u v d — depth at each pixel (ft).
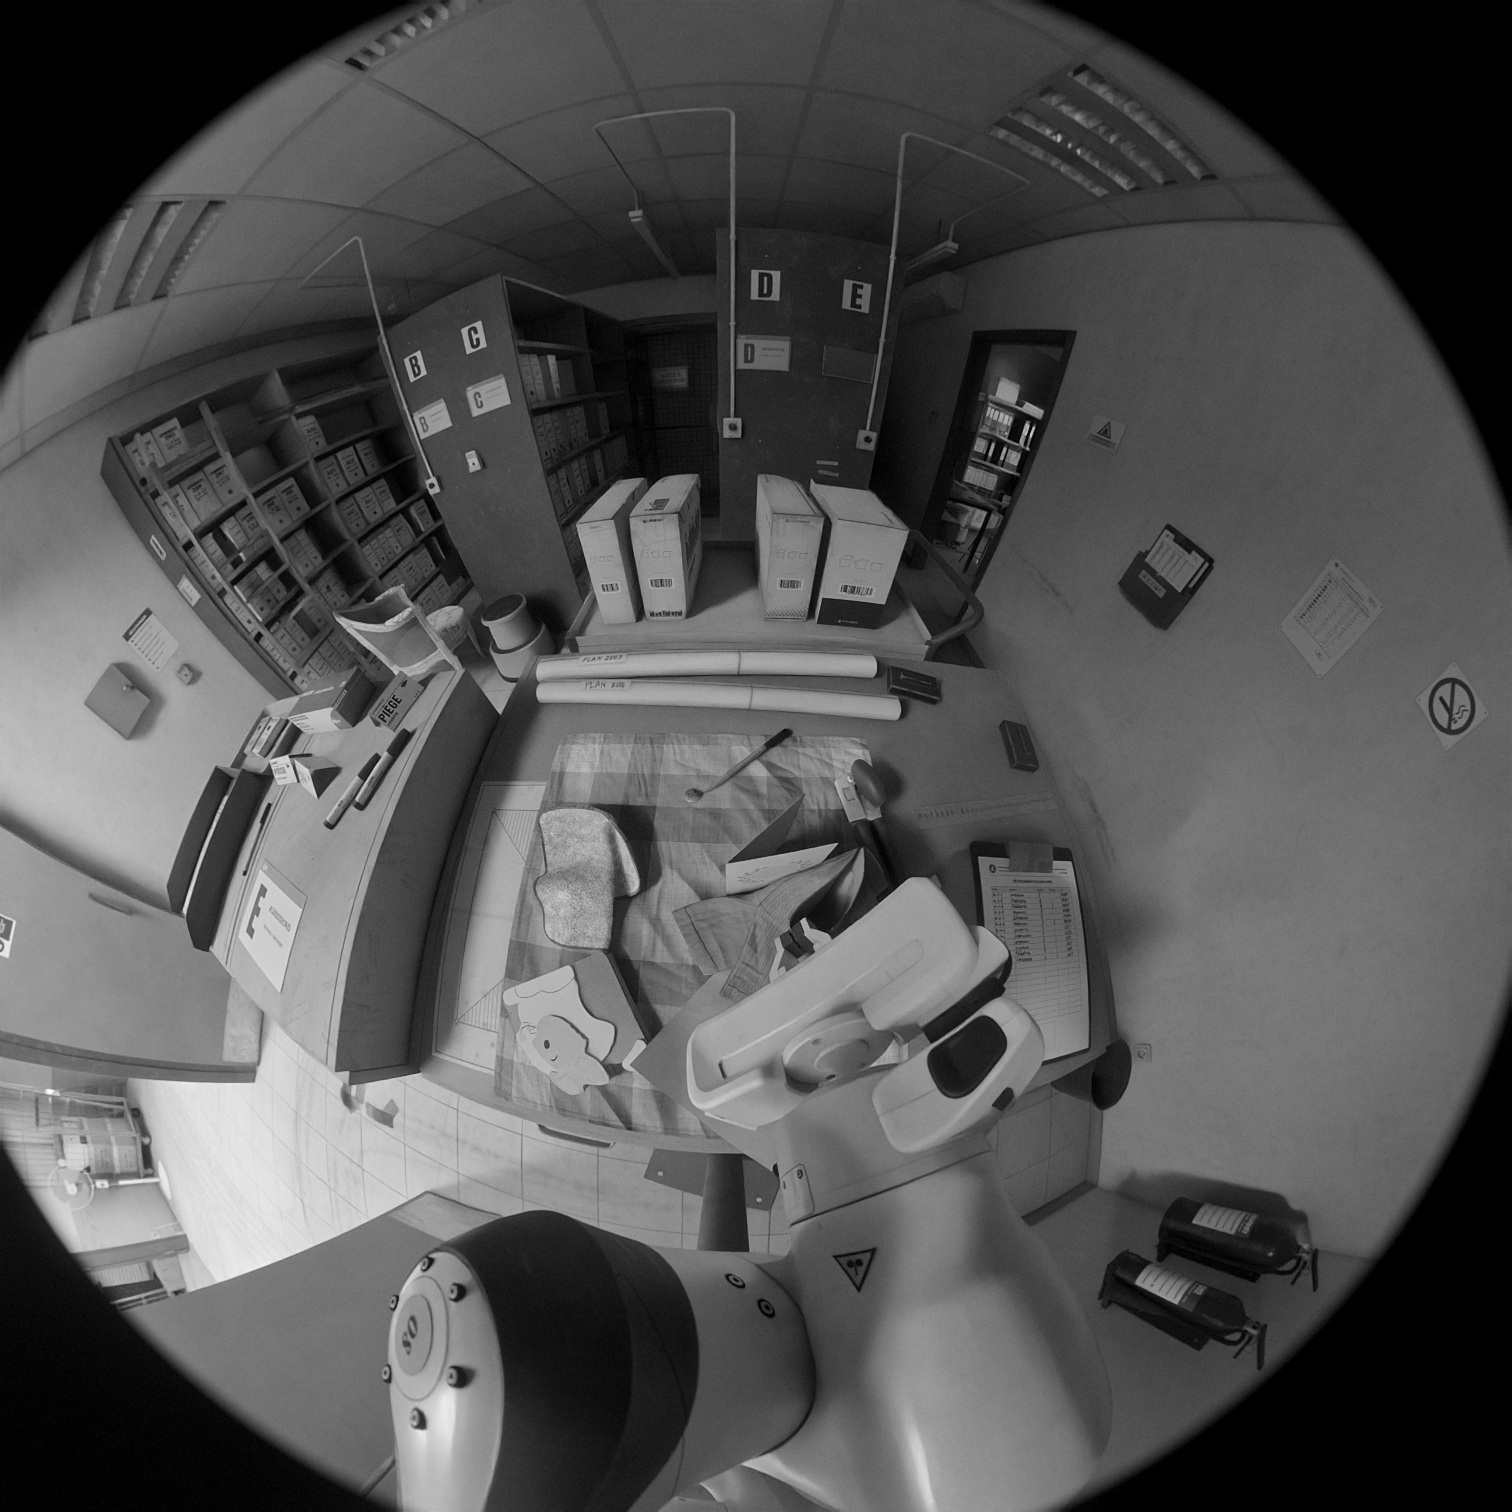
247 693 2.926
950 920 0.488
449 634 4.985
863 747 1.713
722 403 3.412
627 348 5.482
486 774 1.633
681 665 1.883
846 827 1.482
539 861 1.389
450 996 1.033
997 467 8.710
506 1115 2.450
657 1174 2.223
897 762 1.668
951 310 3.194
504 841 1.436
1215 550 1.153
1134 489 1.926
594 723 1.806
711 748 1.710
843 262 1.535
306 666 3.773
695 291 5.373
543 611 6.486
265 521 1.954
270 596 2.666
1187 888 1.792
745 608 2.586
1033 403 6.552
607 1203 1.956
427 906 1.216
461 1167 1.881
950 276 2.375
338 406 2.510
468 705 1.574
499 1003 1.050
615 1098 0.891
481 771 1.643
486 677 6.307
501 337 2.128
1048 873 1.287
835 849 1.429
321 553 4.009
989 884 1.290
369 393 2.925
